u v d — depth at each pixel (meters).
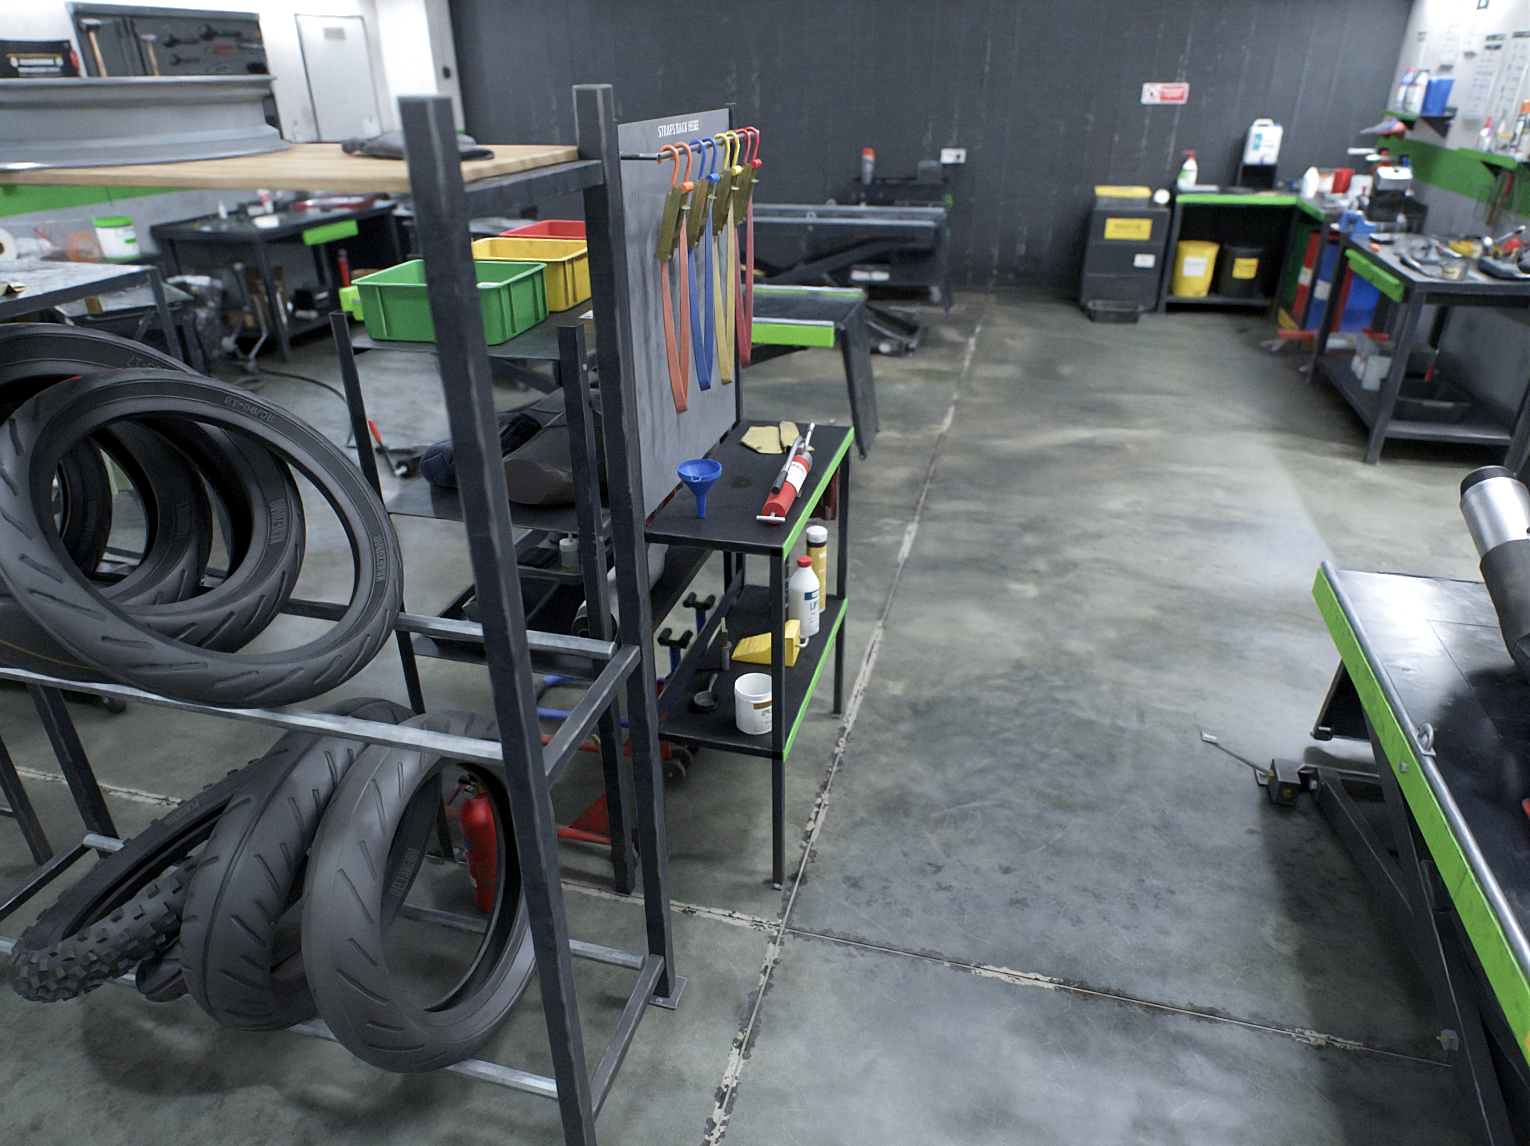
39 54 5.585
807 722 2.939
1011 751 2.803
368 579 1.713
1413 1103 1.849
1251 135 7.157
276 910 1.594
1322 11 6.875
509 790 1.339
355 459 4.961
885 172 8.103
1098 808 2.586
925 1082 1.899
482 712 3.005
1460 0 5.905
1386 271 4.719
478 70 8.621
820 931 2.232
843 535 2.690
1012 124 7.699
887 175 8.109
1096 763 2.751
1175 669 3.168
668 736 2.237
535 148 1.324
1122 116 7.477
